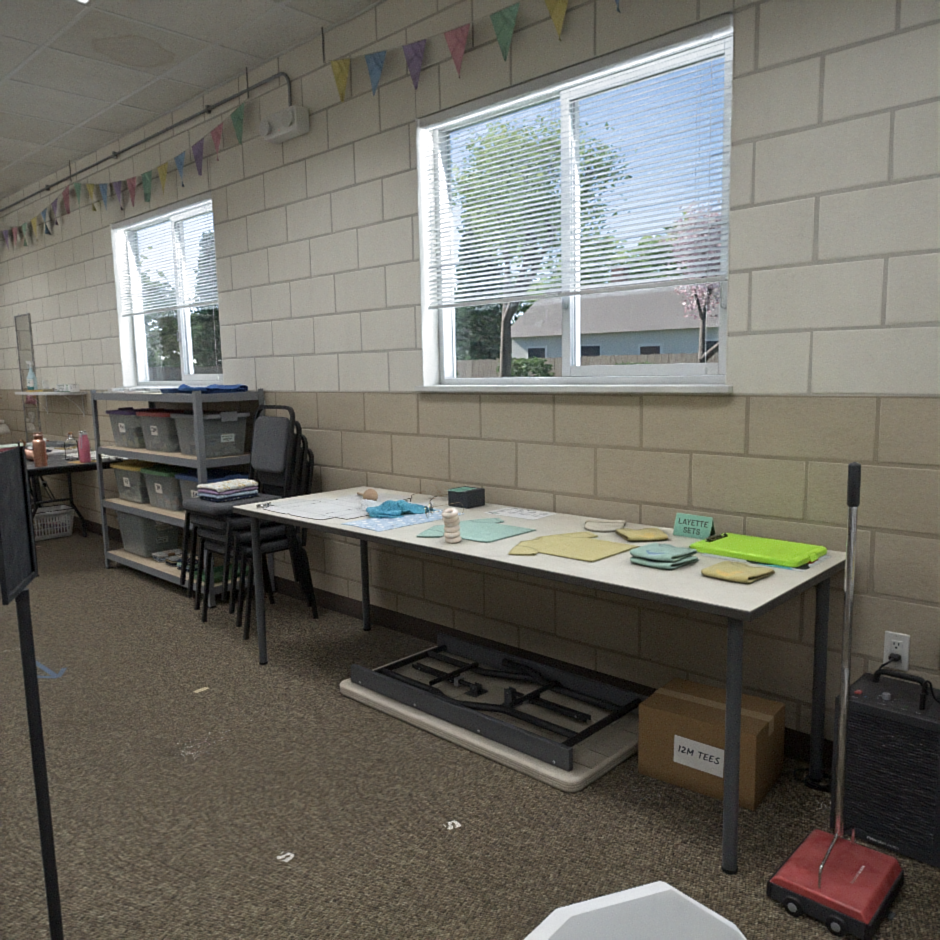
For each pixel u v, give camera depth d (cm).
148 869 212.9
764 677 268.9
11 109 491.3
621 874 206.5
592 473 308.6
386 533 285.8
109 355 609.3
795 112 241.1
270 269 445.2
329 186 400.5
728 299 262.5
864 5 224.9
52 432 714.3
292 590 466.9
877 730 211.8
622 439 297.3
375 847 220.5
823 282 241.1
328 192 401.9
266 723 300.0
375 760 269.7
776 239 249.4
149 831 230.7
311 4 359.7
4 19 368.0
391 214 371.1
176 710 313.5
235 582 387.4
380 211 376.2
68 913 196.1
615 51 282.4
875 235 229.7
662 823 229.0
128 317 596.7
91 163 592.6
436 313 371.5
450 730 281.4
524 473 332.6
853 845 203.9
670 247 279.3
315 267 416.1
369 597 402.6
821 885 188.6
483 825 230.0
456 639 353.2
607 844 219.5
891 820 212.4
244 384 478.3
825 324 242.1
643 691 303.2
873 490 237.9
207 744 284.1
